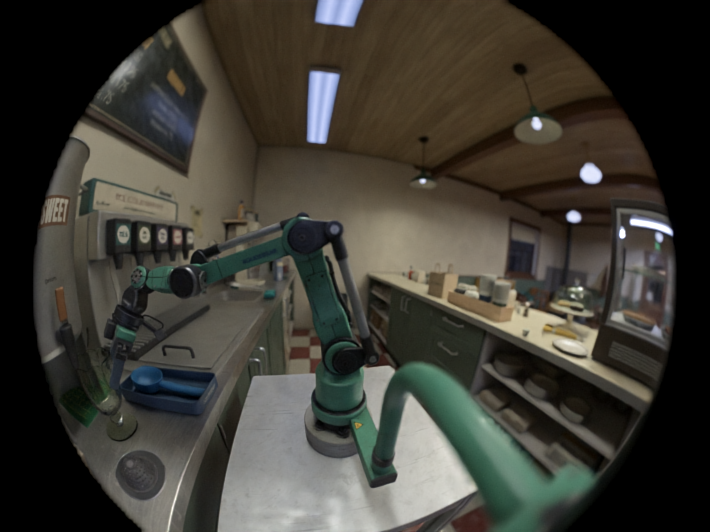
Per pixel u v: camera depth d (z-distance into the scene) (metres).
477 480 0.051
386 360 2.217
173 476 0.151
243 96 1.302
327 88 1.278
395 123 1.842
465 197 3.195
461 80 1.034
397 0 0.400
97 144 0.227
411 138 2.115
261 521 0.164
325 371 0.314
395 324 2.079
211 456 0.285
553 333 0.730
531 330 0.785
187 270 0.240
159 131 0.561
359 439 0.271
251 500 0.196
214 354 0.481
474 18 0.382
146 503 0.074
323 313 0.300
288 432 0.355
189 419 0.272
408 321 1.794
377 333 2.681
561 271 4.341
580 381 0.663
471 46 0.653
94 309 0.300
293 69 1.067
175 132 0.688
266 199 2.508
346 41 0.807
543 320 0.935
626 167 0.740
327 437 0.311
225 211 1.642
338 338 0.309
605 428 0.301
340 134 2.147
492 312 0.946
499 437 0.062
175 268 0.235
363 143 2.350
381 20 0.597
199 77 0.656
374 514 0.199
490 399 0.910
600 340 0.415
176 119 0.651
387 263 3.089
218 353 0.490
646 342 0.196
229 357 0.506
